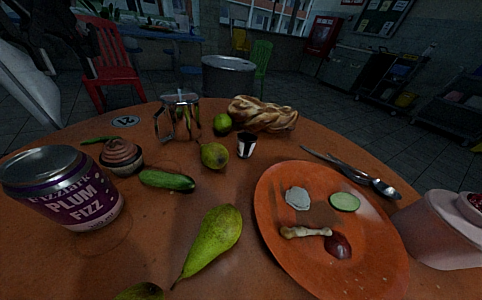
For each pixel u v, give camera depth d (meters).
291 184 0.310
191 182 0.258
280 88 3.308
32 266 0.171
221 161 0.281
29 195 0.133
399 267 0.205
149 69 2.934
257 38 3.673
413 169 1.722
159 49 2.814
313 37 4.154
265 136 0.441
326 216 0.266
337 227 0.254
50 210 0.151
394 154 1.909
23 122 1.389
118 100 1.930
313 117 2.403
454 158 2.057
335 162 0.375
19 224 0.199
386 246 0.230
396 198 0.320
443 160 1.973
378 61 2.911
